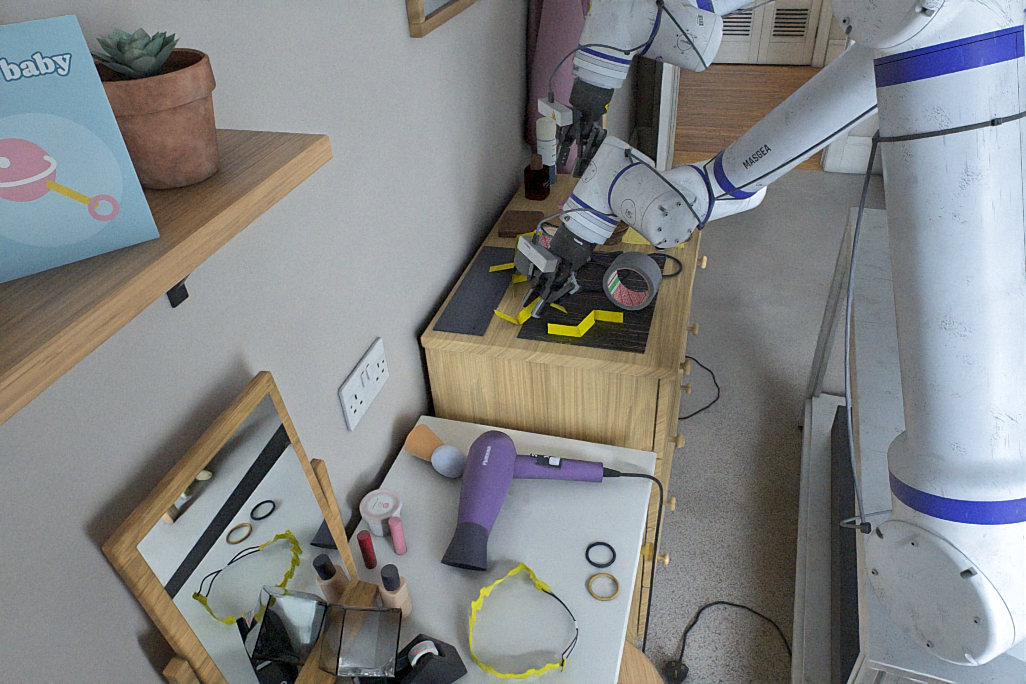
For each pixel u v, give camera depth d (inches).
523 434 52.28
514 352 50.94
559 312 54.14
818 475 78.63
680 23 48.48
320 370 41.37
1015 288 25.74
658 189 44.10
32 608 24.63
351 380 44.48
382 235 46.93
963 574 27.98
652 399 50.52
